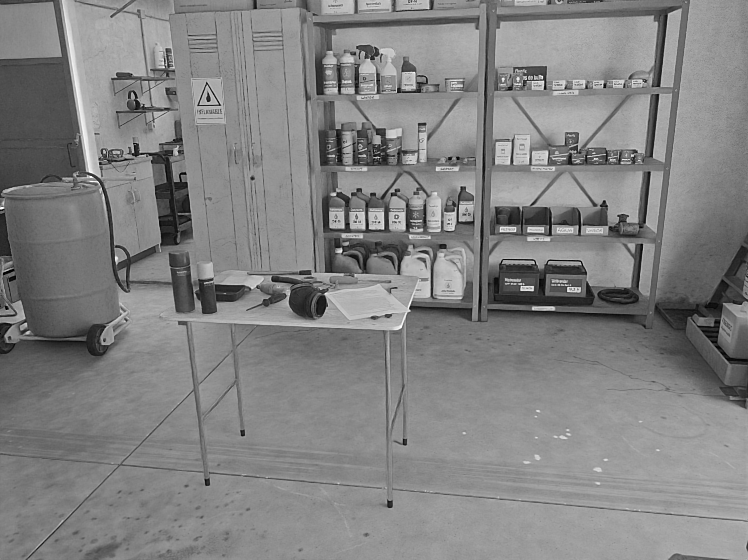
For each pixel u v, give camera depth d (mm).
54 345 3634
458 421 2693
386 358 1979
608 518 2066
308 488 2261
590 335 3590
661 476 2281
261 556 1933
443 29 3802
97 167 4619
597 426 2627
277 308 2056
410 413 2770
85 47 5244
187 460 2453
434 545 1962
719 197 3805
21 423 2765
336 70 3635
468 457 2428
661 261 3978
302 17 3548
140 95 6090
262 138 3745
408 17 3401
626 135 3795
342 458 2441
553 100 3810
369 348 3483
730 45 3557
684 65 3628
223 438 2604
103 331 3463
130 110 5732
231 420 2747
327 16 3474
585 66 3723
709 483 2234
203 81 3705
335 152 3764
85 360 3415
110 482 2325
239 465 2412
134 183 5265
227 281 2329
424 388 2999
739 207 3802
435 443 2529
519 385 3006
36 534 2056
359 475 2330
